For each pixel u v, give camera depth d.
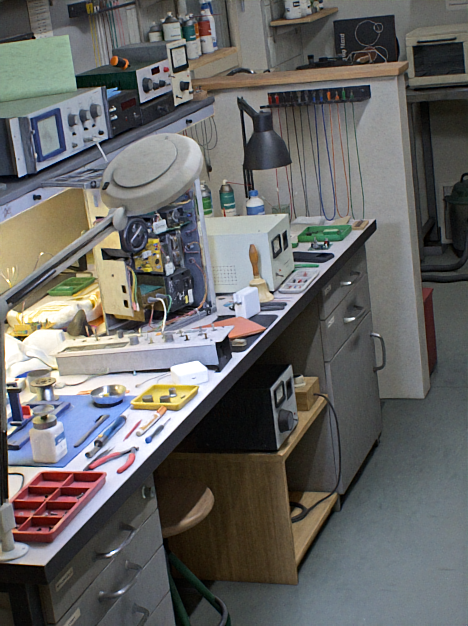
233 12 6.556
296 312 3.647
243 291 3.535
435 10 6.914
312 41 7.184
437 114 7.078
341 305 4.182
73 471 2.629
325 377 4.073
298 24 6.693
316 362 4.065
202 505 3.224
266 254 3.711
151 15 5.322
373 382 4.540
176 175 2.547
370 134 4.799
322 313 4.010
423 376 5.038
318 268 3.956
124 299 3.437
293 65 7.051
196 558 3.866
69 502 2.495
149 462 2.716
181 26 5.436
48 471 2.645
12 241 4.120
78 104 3.641
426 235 7.287
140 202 2.547
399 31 7.010
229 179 5.037
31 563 2.313
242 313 3.532
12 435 2.919
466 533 3.956
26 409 2.974
